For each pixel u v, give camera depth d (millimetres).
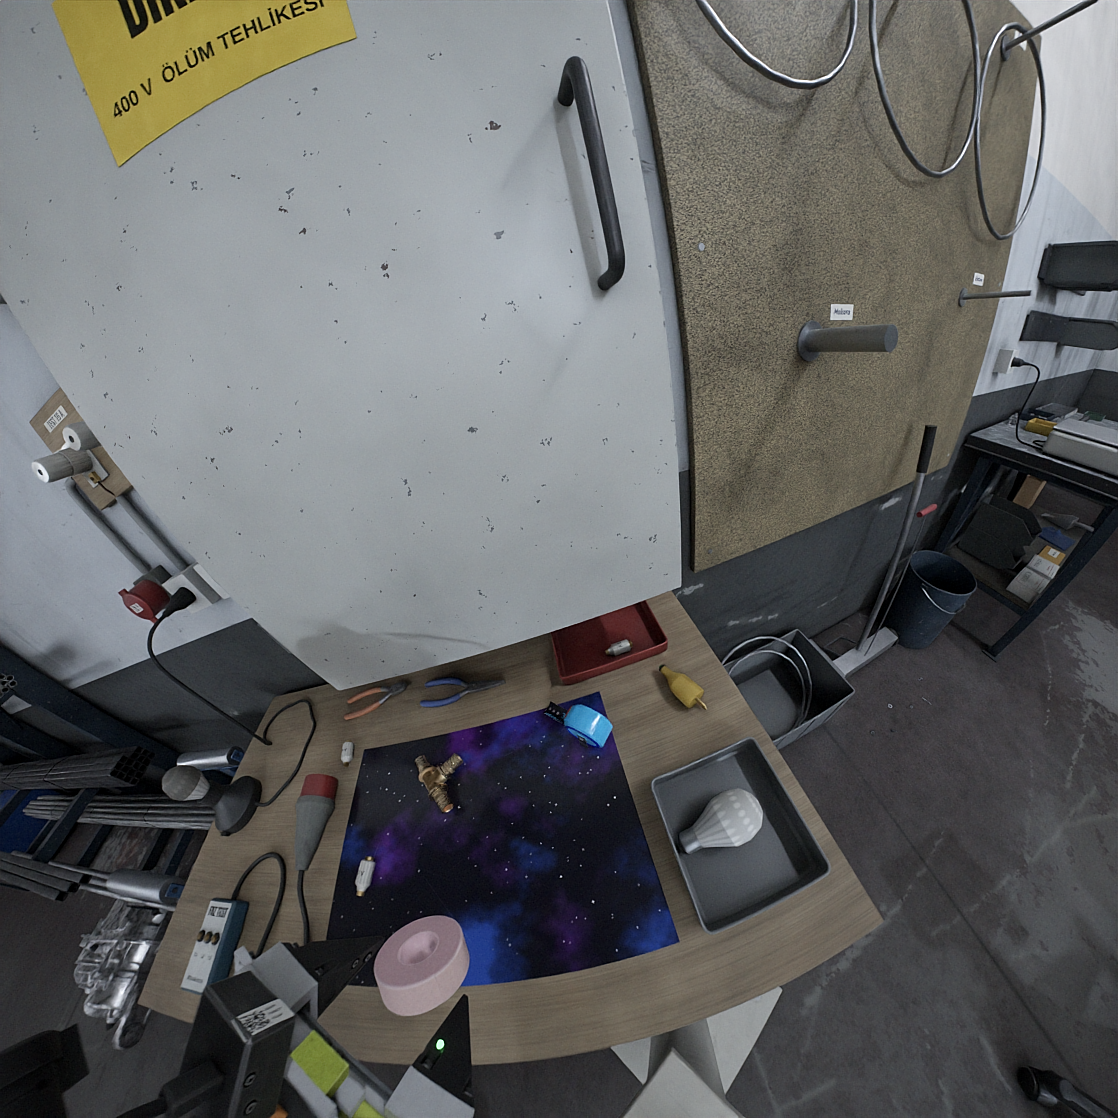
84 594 293
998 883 304
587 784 346
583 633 564
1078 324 473
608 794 330
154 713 511
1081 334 477
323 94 76
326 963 90
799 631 951
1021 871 292
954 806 490
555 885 251
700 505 544
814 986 326
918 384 506
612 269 162
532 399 229
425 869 273
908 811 542
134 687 444
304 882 247
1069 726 440
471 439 235
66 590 272
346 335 166
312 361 167
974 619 887
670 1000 146
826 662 834
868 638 957
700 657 467
